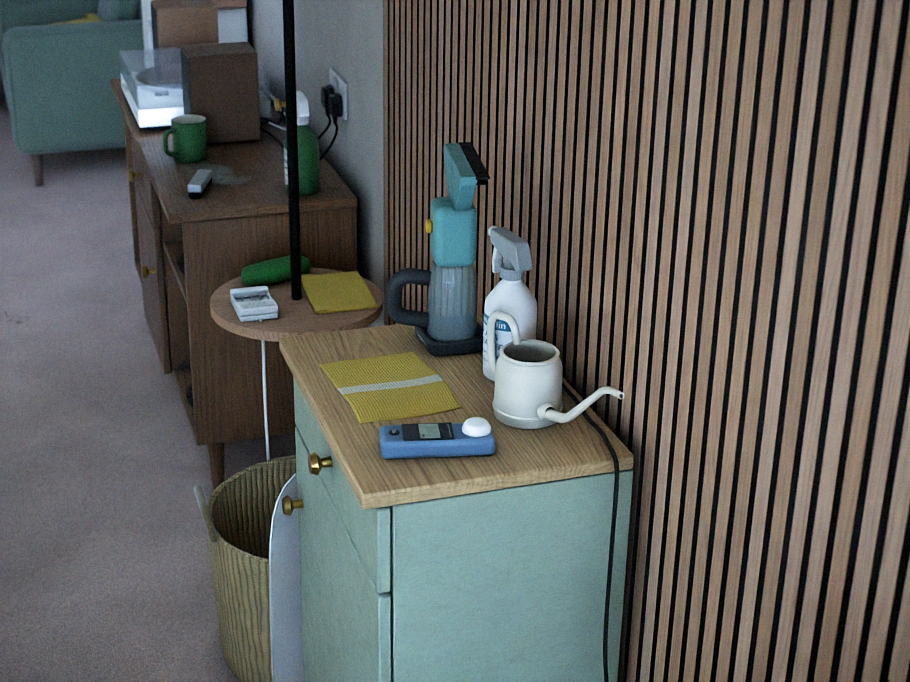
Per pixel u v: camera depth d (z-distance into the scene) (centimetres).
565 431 196.0
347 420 198.0
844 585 148.1
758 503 163.6
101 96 534.5
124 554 315.9
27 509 332.4
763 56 152.8
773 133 152.2
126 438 364.6
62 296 448.3
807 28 144.0
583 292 206.3
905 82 128.4
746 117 156.3
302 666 254.8
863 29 133.6
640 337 189.4
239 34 426.1
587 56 195.3
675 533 185.8
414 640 191.0
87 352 411.1
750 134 156.1
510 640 196.1
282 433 333.7
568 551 193.1
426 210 276.9
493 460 188.3
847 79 138.3
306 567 234.2
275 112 377.2
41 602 298.8
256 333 280.6
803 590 157.6
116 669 278.9
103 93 534.3
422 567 186.7
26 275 463.8
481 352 218.9
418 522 183.8
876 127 133.5
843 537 147.1
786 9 146.9
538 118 215.3
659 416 187.2
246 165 335.2
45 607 297.2
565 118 206.2
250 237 312.3
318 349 219.0
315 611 231.0
